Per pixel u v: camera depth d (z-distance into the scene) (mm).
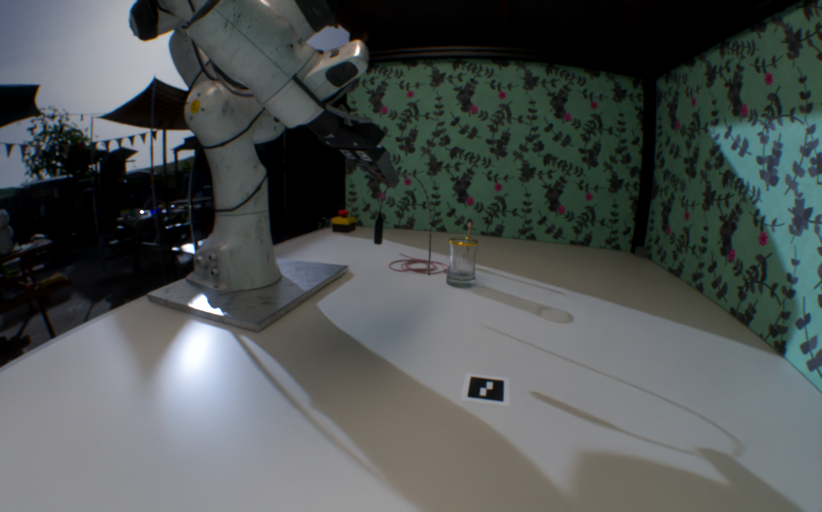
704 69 517
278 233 5485
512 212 1155
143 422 228
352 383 339
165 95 2214
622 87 898
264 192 558
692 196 683
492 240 1131
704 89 543
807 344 244
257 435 249
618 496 181
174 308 486
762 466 146
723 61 425
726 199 523
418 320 498
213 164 485
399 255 882
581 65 898
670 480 180
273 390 315
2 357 1024
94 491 134
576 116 986
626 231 1053
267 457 227
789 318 302
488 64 1011
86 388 244
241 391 305
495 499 198
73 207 4913
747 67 343
